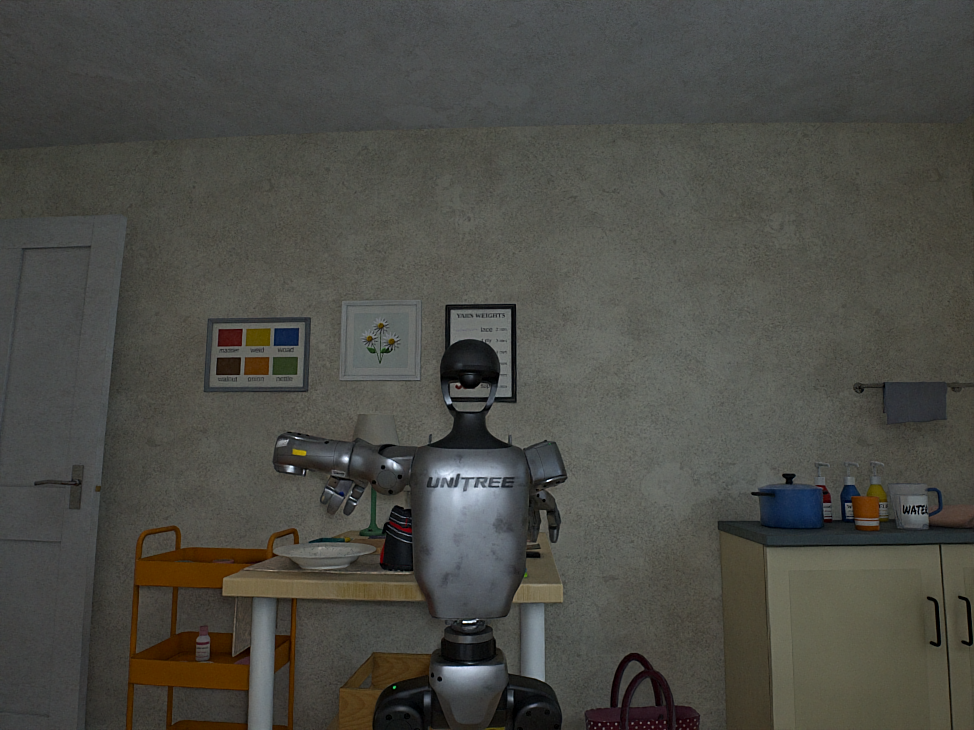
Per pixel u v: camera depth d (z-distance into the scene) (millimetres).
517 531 1043
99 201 2456
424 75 2085
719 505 2139
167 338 2345
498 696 1007
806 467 2143
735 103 2233
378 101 2237
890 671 1621
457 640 1031
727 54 1958
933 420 2144
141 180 2460
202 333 2341
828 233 2273
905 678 1615
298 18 1801
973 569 1650
